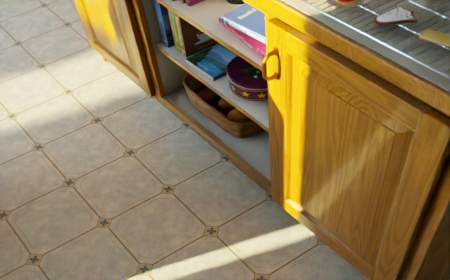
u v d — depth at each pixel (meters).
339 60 1.028
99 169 1.962
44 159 2.014
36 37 2.546
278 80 1.232
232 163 1.939
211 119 1.911
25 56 2.451
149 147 2.019
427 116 0.917
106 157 2.000
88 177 1.940
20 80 2.338
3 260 1.729
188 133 2.054
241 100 1.624
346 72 1.021
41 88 2.292
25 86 2.308
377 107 1.009
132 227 1.782
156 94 2.030
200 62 1.735
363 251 1.397
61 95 2.253
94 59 2.402
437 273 1.427
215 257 1.684
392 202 1.172
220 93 1.653
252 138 1.860
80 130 2.105
